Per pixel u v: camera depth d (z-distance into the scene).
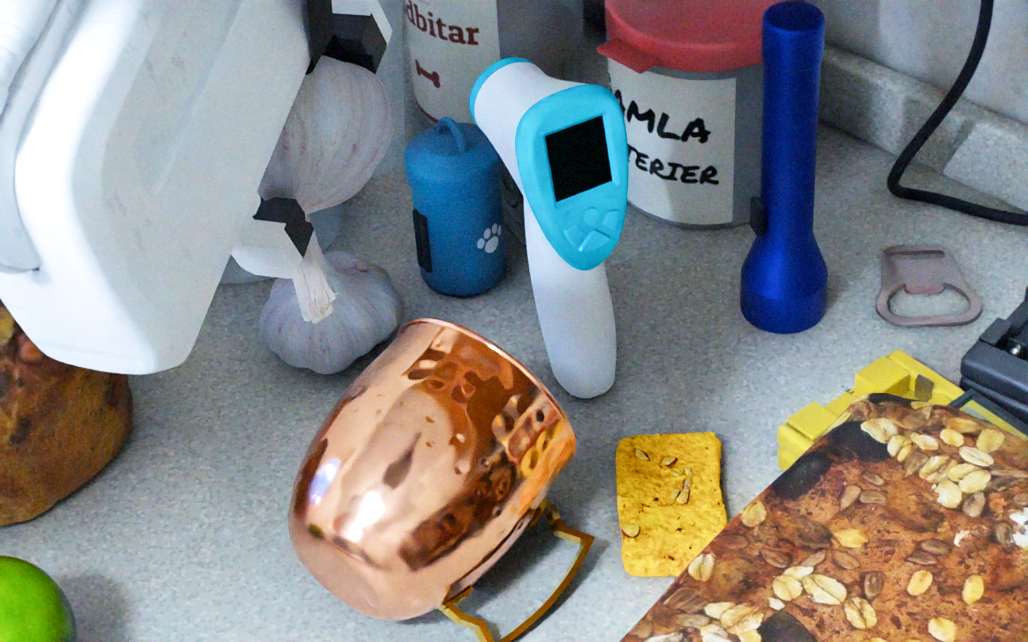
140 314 0.434
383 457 0.708
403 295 0.905
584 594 0.758
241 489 0.813
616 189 0.781
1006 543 0.604
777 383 0.844
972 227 0.920
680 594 0.597
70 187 0.405
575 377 0.831
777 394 0.839
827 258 0.908
